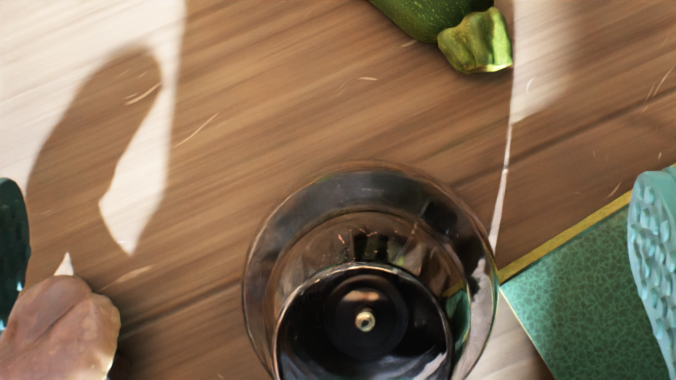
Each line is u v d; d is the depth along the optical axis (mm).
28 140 324
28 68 326
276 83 326
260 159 324
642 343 298
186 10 327
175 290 322
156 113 325
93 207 323
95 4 327
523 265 307
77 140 325
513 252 323
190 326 321
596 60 327
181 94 326
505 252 323
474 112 326
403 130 325
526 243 323
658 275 138
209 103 325
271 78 326
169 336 321
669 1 328
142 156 324
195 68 326
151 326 321
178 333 321
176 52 326
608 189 324
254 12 327
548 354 298
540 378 321
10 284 141
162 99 325
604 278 299
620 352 298
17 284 145
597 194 324
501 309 322
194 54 326
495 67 302
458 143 325
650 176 144
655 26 328
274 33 327
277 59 326
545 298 299
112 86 326
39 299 301
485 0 300
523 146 325
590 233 301
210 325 321
